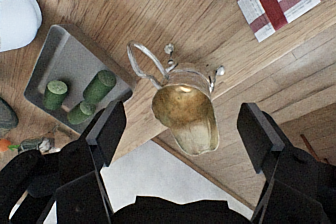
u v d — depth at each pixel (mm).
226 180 1988
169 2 185
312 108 1150
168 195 1452
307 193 52
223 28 191
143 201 54
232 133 1461
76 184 52
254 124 86
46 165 70
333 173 63
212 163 1818
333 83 1013
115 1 195
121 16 205
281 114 1232
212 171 1923
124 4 196
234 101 1241
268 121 84
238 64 215
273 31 180
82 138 83
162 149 1685
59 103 297
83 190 50
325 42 884
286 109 1196
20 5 183
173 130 193
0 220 51
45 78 298
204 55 216
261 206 55
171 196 1467
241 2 171
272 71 1040
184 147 185
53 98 279
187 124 199
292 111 1197
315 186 54
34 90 312
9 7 175
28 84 278
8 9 174
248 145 93
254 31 185
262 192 72
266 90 1132
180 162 1765
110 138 90
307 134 1303
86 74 274
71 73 279
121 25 212
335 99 1076
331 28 841
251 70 216
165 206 52
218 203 52
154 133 342
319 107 1134
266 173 76
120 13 203
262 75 1070
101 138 80
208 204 52
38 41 253
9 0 174
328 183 60
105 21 213
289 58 972
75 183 52
